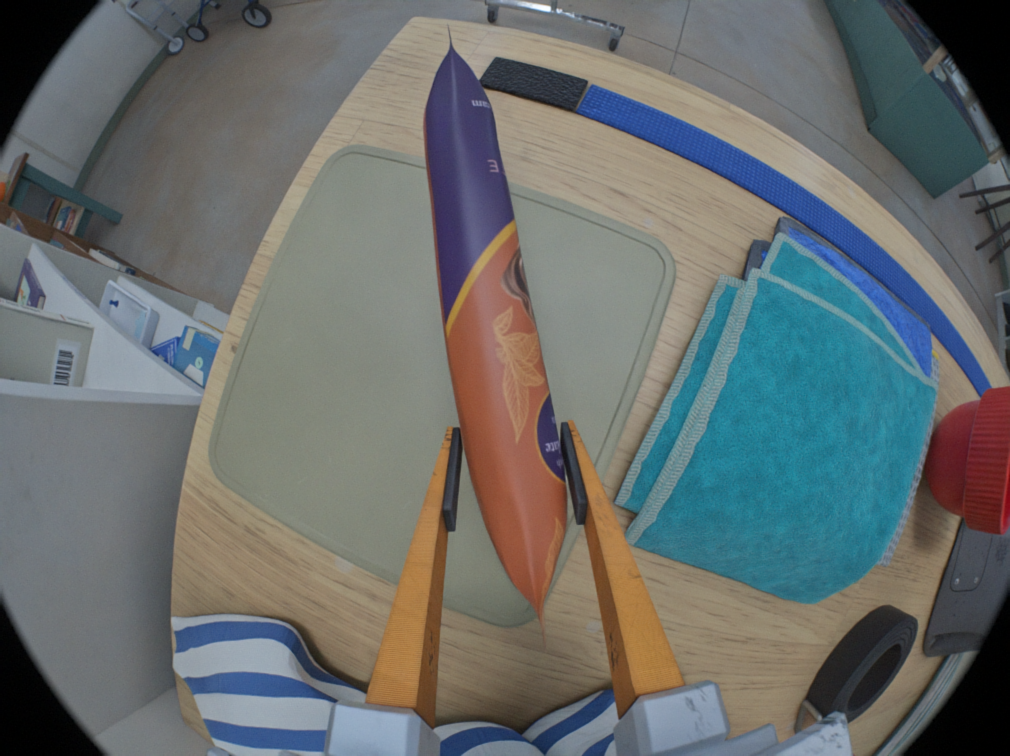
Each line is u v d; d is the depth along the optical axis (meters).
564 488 0.101
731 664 0.157
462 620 0.167
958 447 0.115
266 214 1.050
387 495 0.172
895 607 0.141
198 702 0.123
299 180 0.188
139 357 0.274
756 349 0.145
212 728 0.106
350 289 0.179
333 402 0.176
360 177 0.184
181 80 1.168
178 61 1.197
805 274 0.147
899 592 0.149
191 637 0.147
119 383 0.274
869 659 0.119
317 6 1.140
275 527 0.175
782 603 0.158
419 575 0.070
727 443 0.142
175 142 1.119
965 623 0.080
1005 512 0.064
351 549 0.171
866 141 0.972
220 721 0.108
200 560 0.175
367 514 0.172
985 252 0.885
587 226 0.176
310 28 1.123
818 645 0.153
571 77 0.181
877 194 0.955
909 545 0.152
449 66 0.106
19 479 0.072
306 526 0.172
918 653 0.136
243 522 0.176
